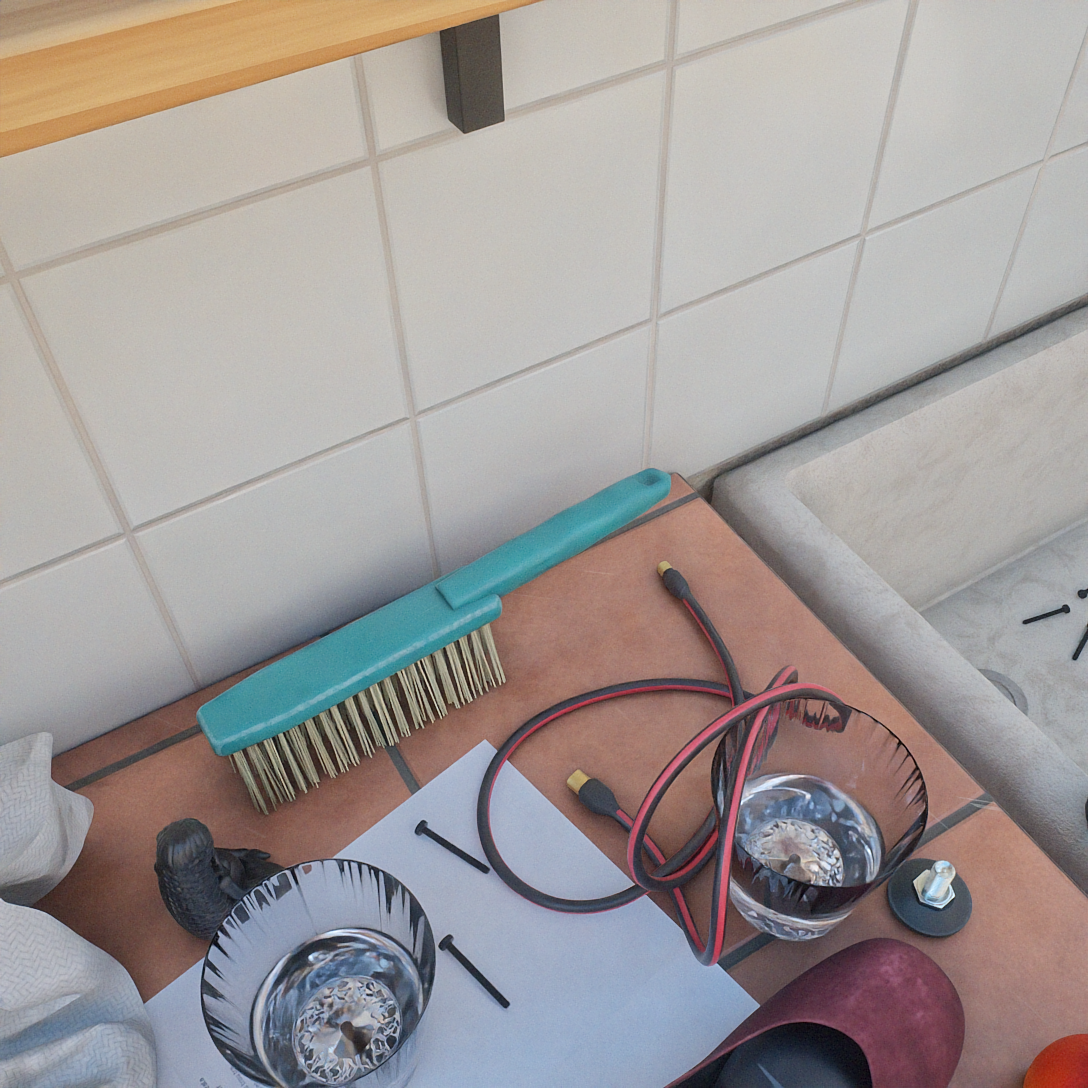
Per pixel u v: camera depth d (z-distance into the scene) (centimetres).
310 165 46.8
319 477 58.6
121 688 61.3
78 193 42.6
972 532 96.0
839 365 76.6
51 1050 47.9
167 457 52.8
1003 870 55.6
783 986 52.3
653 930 54.2
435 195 50.9
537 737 61.5
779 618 66.2
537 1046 50.9
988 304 81.3
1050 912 54.2
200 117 43.1
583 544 62.2
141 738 62.3
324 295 51.3
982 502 93.0
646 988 52.4
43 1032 50.0
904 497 85.1
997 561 103.2
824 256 68.1
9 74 19.7
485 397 61.0
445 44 45.6
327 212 48.6
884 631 68.3
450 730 61.9
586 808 58.6
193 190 44.9
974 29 61.8
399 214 50.6
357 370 55.2
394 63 45.7
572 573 69.0
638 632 65.9
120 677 60.7
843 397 79.5
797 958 53.1
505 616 67.0
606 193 56.0
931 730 66.5
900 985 48.5
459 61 45.3
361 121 46.6
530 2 24.0
